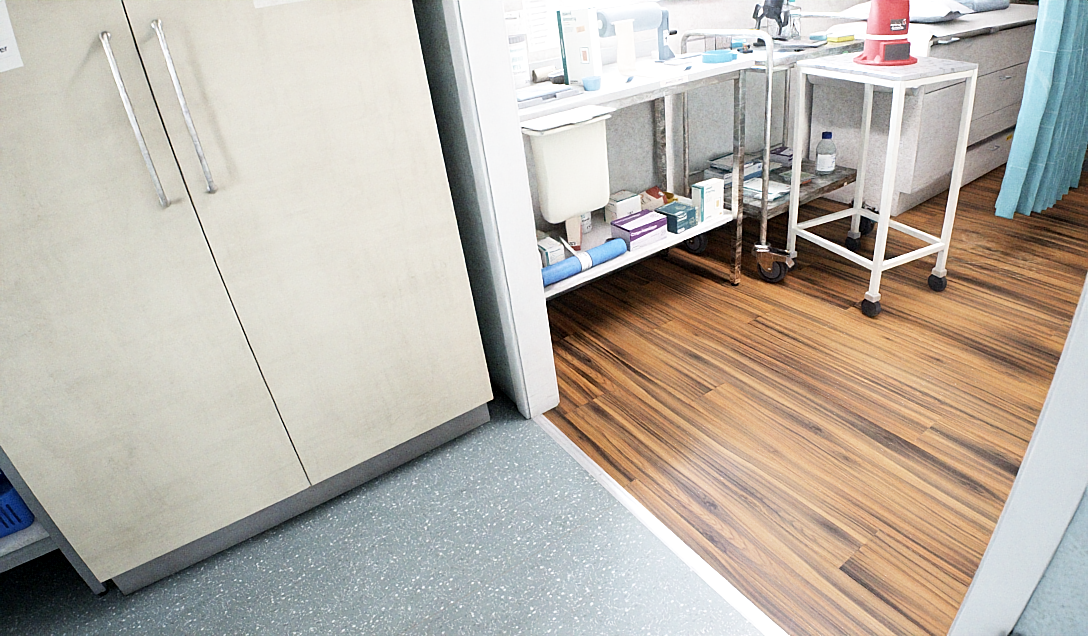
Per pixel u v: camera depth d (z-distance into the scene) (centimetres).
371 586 137.6
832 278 237.9
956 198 201.1
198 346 125.1
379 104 128.5
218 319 125.6
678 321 223.9
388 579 138.9
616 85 181.3
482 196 152.1
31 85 92.7
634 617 123.3
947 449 150.9
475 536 147.5
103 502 124.0
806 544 133.0
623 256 208.4
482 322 191.2
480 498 158.5
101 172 104.0
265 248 126.0
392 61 126.7
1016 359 178.0
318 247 132.3
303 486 151.2
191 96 108.2
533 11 202.7
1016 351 181.4
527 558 140.0
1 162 93.9
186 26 103.5
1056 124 205.4
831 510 140.2
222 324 126.4
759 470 154.8
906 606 115.4
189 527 137.5
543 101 169.5
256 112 115.7
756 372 191.1
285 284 131.1
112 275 111.0
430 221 144.9
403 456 172.7
